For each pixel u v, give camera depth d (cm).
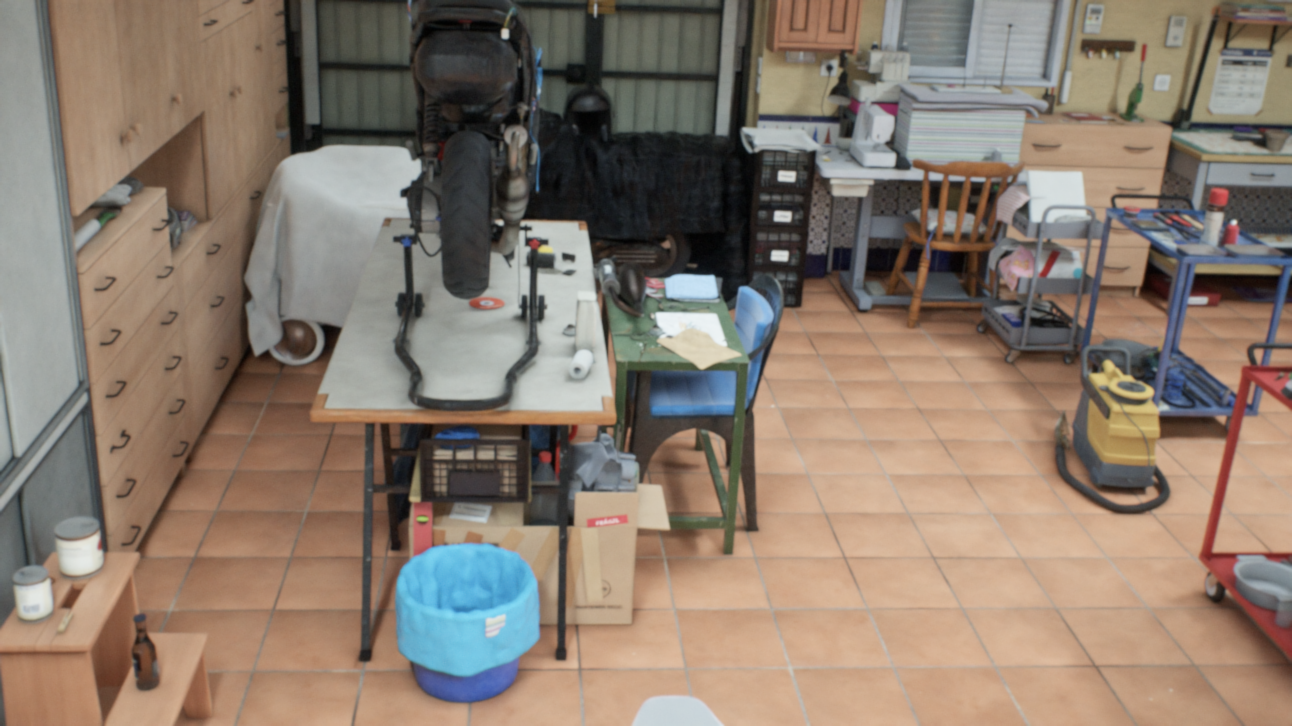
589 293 388.1
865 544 438.0
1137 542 447.4
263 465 473.4
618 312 440.8
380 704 346.2
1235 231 516.7
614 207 638.1
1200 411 522.5
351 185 563.4
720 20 676.7
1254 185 654.2
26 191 310.2
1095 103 703.4
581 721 343.4
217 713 339.7
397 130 685.4
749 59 681.1
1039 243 580.5
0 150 294.3
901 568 424.2
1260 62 701.8
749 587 409.2
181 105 444.4
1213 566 409.6
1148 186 680.1
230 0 515.9
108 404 370.4
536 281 408.1
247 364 562.1
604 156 630.0
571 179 623.5
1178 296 504.2
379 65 672.1
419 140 400.8
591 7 667.8
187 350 457.7
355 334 394.5
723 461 493.0
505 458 353.7
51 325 328.1
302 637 373.4
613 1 666.0
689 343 414.5
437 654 337.5
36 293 317.6
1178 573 428.9
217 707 342.0
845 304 671.8
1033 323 615.6
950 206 670.1
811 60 669.1
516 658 354.1
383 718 340.7
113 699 343.3
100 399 363.2
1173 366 571.2
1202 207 728.2
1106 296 703.5
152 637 330.0
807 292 687.5
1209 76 702.7
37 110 316.4
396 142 689.8
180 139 478.8
